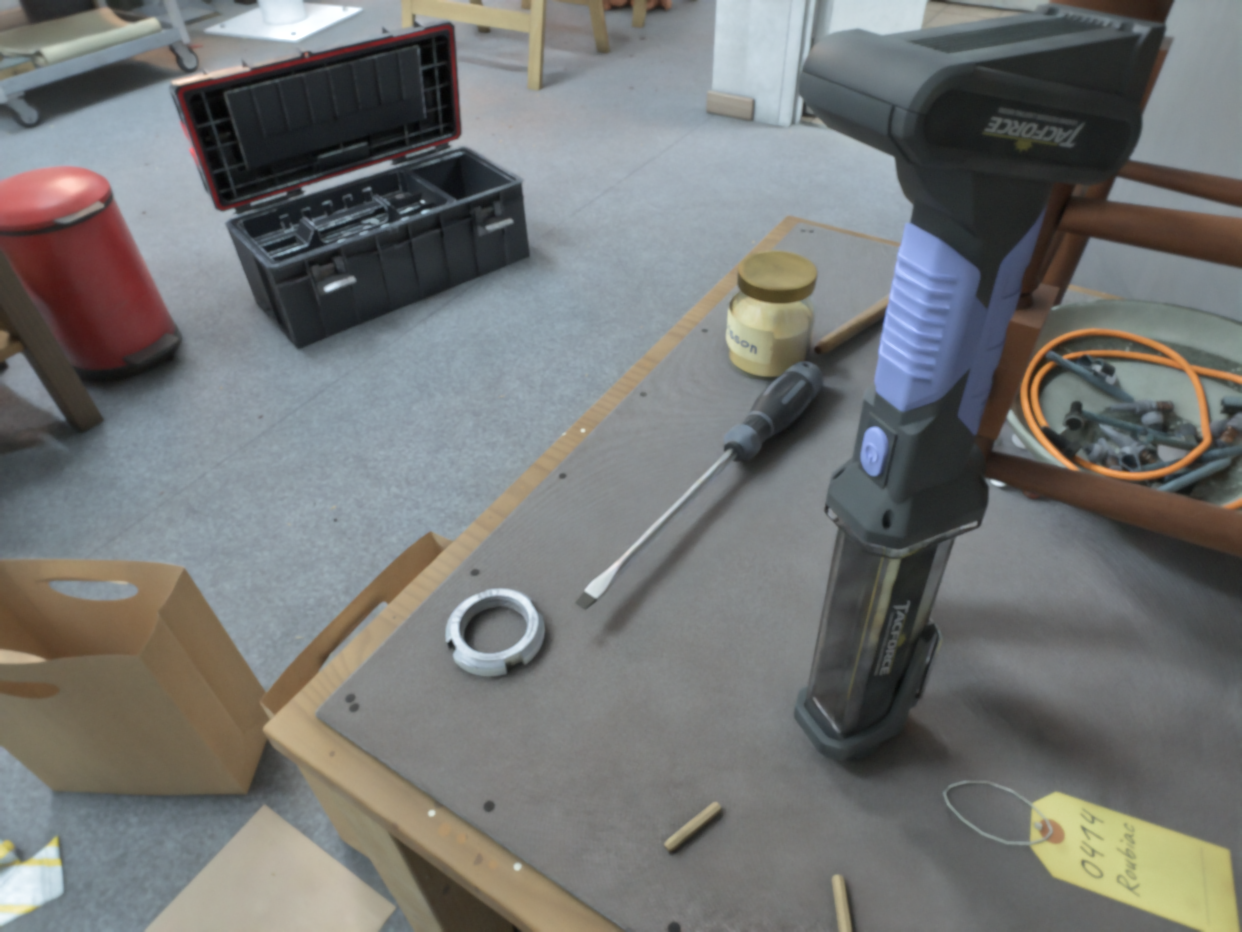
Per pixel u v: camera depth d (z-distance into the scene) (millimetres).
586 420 657
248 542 1181
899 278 271
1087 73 221
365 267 1529
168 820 887
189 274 1748
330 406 1405
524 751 445
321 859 852
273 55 2839
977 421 302
